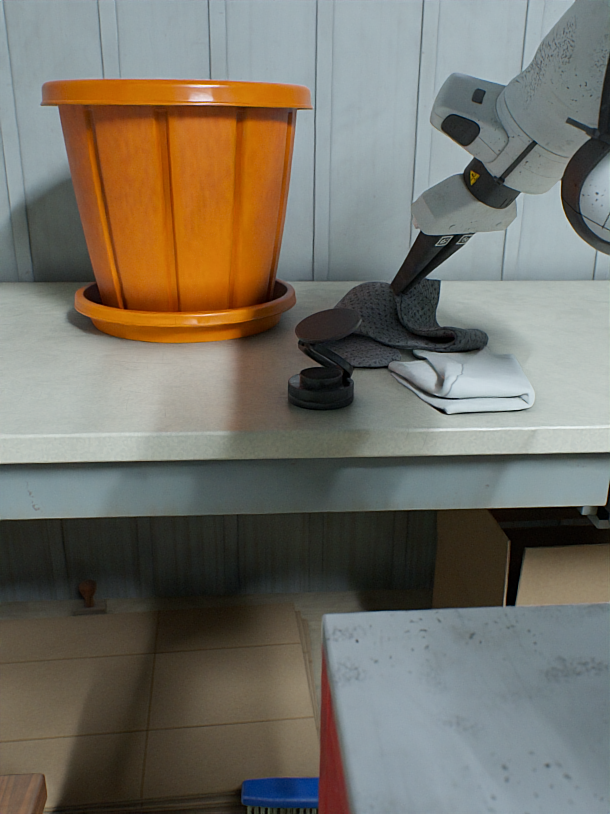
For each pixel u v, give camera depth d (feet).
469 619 1.276
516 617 1.282
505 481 2.209
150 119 2.500
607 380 2.467
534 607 1.309
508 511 3.913
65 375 2.455
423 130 3.778
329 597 4.484
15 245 3.830
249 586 4.609
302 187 3.843
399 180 3.864
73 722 3.415
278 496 2.175
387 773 0.973
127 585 4.549
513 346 2.830
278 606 4.247
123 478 2.123
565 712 1.077
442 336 2.706
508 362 2.502
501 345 2.841
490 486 2.211
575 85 1.943
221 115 2.537
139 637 3.980
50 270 3.896
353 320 2.182
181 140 2.531
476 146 2.177
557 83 1.967
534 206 3.955
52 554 4.430
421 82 3.702
